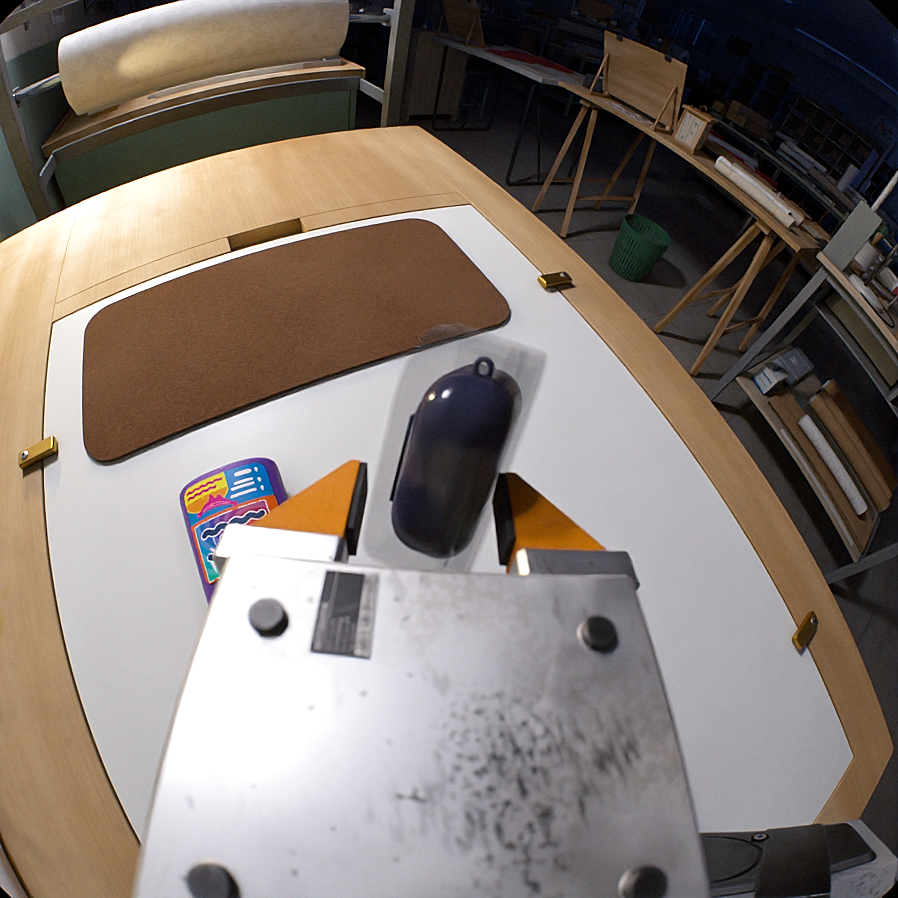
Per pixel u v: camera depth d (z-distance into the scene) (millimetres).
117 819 133
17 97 280
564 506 279
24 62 331
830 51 2881
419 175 475
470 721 51
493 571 250
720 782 194
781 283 1472
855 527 1126
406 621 62
